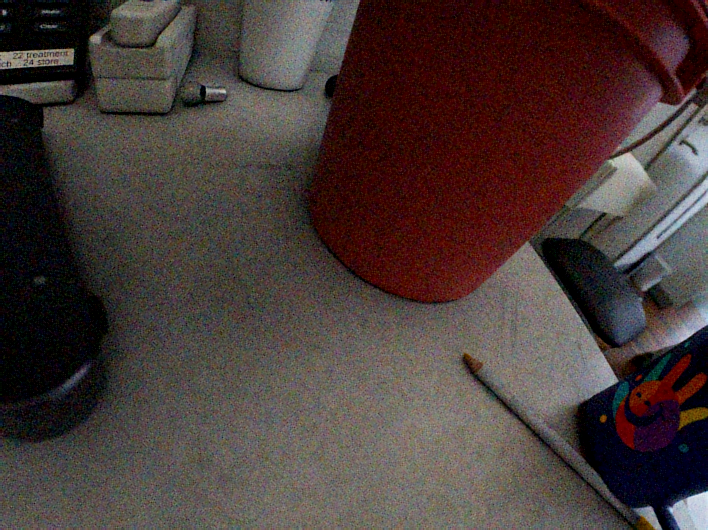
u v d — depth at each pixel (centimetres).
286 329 14.6
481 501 11.5
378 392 14.0
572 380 18.4
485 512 11.2
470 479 12.2
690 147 86.5
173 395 10.7
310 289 16.7
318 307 16.1
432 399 14.6
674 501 10.3
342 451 11.6
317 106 33.3
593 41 7.1
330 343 14.9
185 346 12.3
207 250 16.0
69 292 8.8
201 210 17.6
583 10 6.6
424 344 16.7
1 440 6.8
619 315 74.4
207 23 32.7
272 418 11.6
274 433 11.2
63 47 18.3
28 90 17.0
